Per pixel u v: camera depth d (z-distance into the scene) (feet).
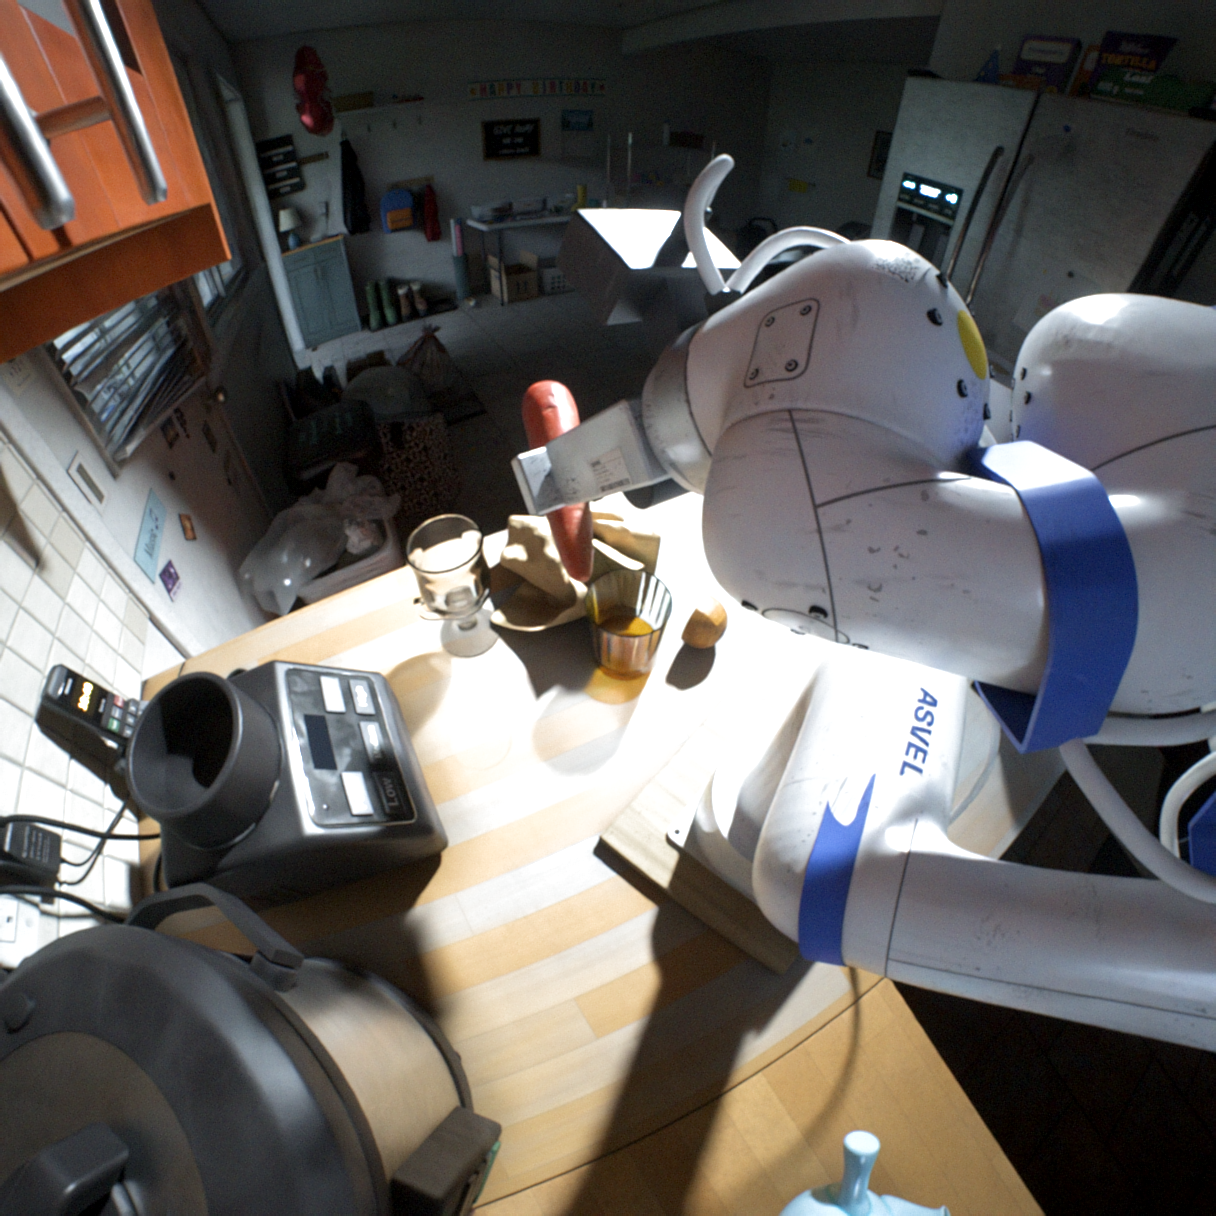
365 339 10.923
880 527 0.311
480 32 6.982
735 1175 0.751
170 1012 0.398
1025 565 0.255
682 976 1.129
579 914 1.244
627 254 0.531
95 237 0.380
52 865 0.726
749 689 1.699
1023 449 0.320
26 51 0.219
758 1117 0.852
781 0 4.766
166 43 2.711
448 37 6.826
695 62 9.140
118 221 0.437
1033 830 3.910
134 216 0.485
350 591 1.930
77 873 0.859
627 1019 1.052
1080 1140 1.955
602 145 10.561
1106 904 0.268
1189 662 0.204
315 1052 0.487
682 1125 0.851
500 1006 1.063
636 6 6.198
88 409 1.482
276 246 8.518
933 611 0.306
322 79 3.799
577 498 0.839
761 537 0.377
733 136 11.445
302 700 1.177
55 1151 0.213
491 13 6.395
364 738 1.230
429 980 1.092
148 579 1.914
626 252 0.532
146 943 0.469
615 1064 0.968
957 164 3.051
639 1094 0.912
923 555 0.295
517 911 1.242
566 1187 0.740
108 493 1.638
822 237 0.472
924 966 0.373
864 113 8.572
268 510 4.605
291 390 7.459
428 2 5.377
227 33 4.599
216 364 3.489
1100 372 0.256
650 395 0.619
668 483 0.776
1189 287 2.804
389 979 1.079
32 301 0.783
